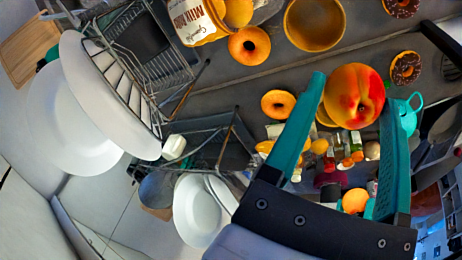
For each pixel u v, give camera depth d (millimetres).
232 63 522
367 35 373
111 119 177
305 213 53
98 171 268
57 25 631
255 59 445
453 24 235
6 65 417
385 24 342
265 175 74
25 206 200
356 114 119
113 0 488
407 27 322
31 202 260
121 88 233
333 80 131
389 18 330
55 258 115
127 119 204
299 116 105
